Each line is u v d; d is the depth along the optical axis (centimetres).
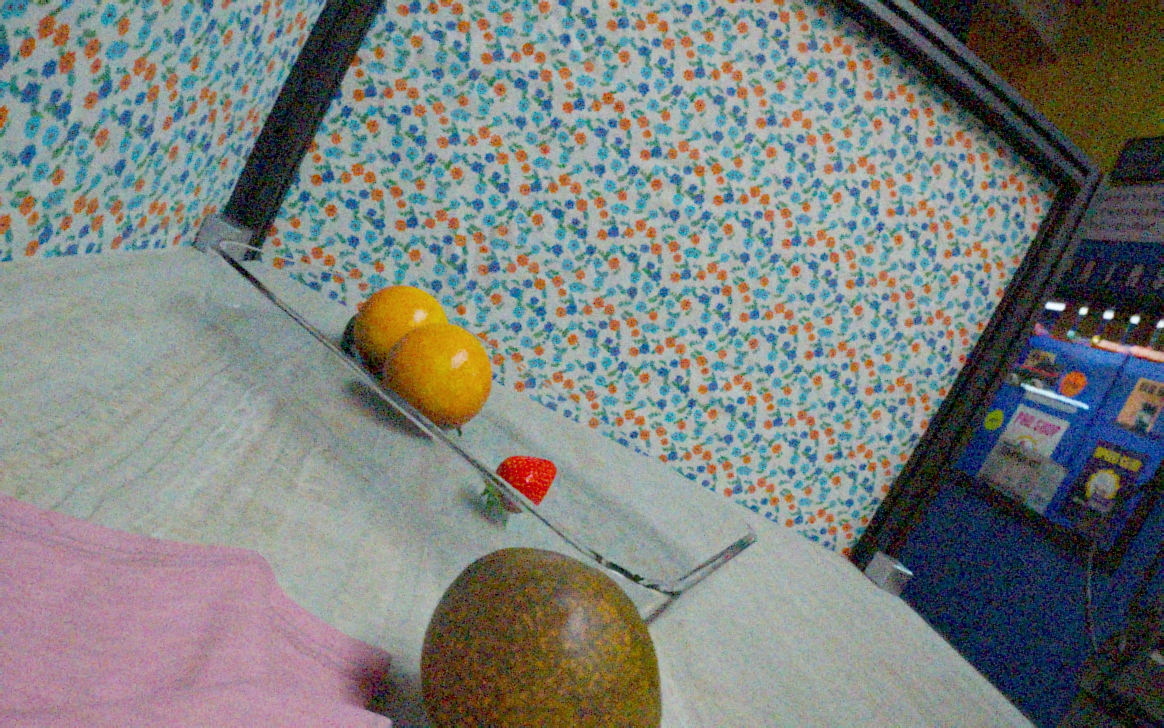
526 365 74.5
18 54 27.3
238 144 58.5
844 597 65.9
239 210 63.1
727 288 76.2
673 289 75.2
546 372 75.0
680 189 73.0
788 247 76.2
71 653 15.5
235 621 18.2
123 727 12.6
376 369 50.6
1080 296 265.9
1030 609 223.8
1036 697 204.5
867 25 71.1
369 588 26.6
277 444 33.7
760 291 76.8
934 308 80.7
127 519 22.0
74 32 30.7
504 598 17.7
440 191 69.3
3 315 29.0
